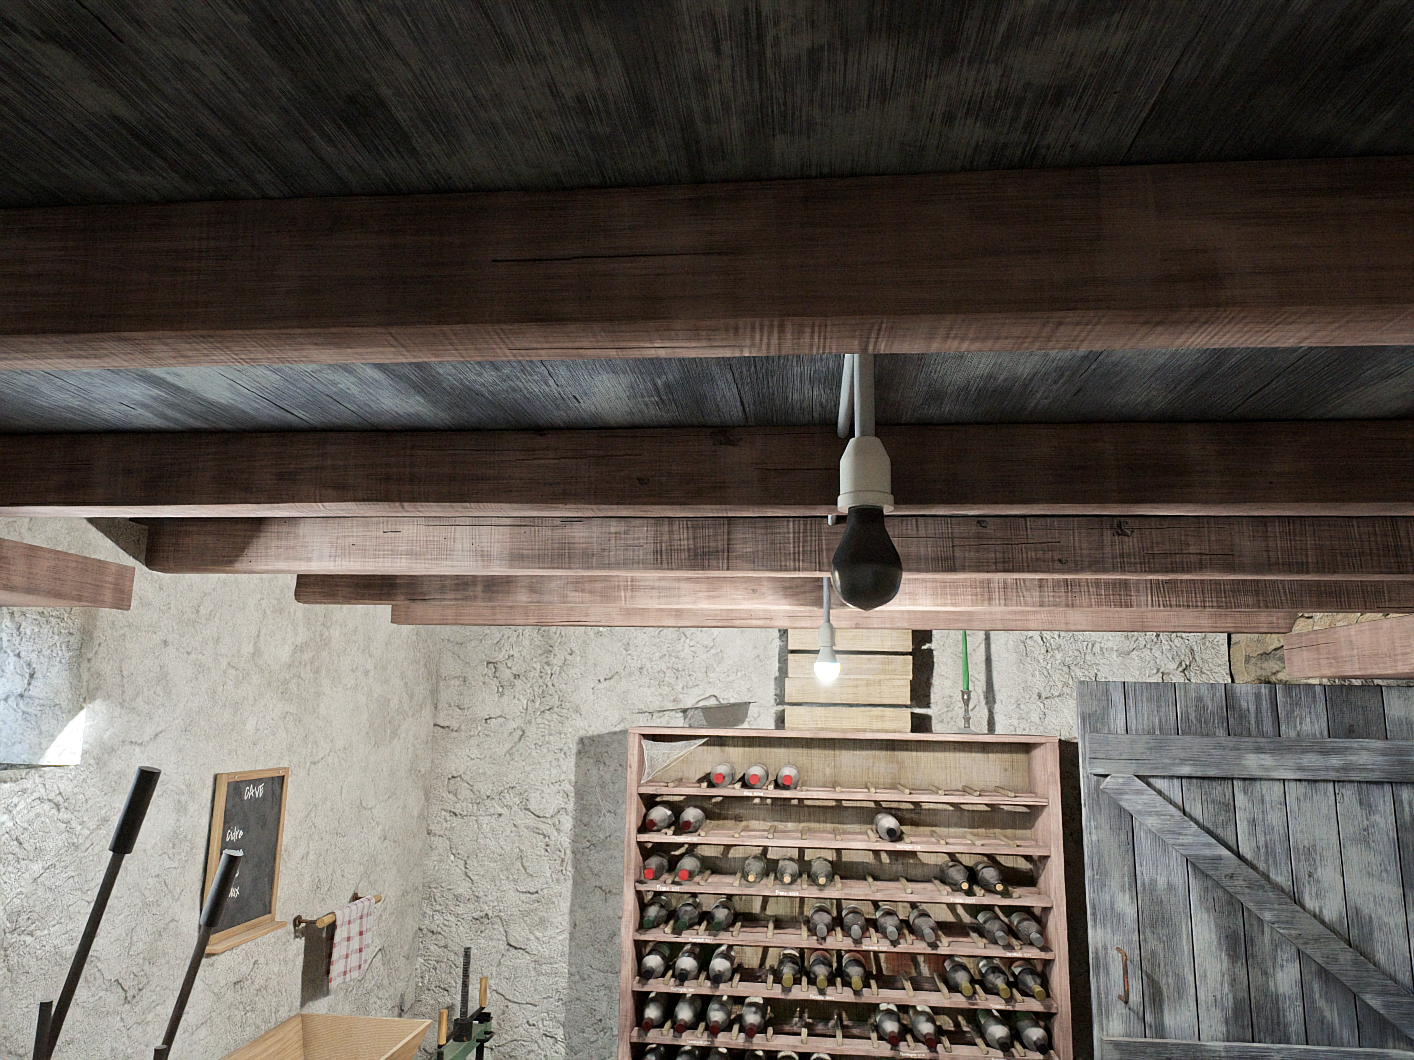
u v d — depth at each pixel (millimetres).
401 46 576
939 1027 3162
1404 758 2666
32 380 1196
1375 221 652
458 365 1113
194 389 1218
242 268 738
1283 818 2682
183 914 2180
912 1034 3157
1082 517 1859
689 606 2553
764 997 3294
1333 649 2704
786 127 648
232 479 1383
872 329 700
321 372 1146
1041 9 536
